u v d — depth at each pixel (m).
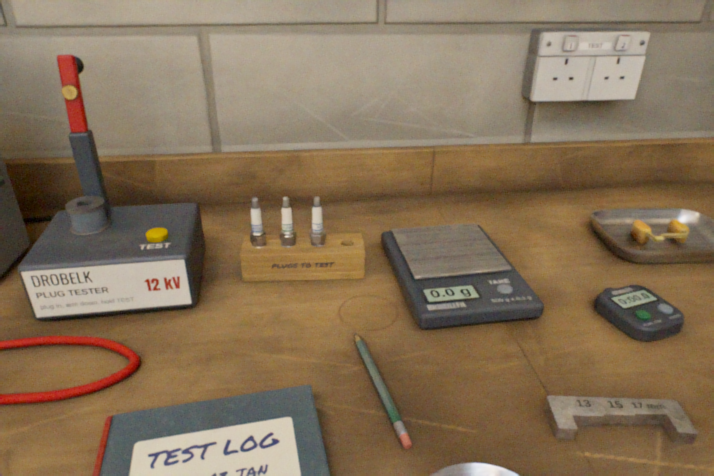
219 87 0.694
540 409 0.415
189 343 0.480
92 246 0.501
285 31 0.674
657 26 0.726
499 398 0.425
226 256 0.615
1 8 0.624
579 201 0.758
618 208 0.738
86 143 0.524
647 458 0.376
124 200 0.720
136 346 0.476
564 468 0.368
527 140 0.786
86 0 0.628
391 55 0.700
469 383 0.440
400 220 0.700
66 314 0.498
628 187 0.804
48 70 0.659
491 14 0.690
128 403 0.417
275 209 0.726
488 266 0.551
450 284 0.531
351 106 0.727
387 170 0.745
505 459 0.374
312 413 0.389
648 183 0.805
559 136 0.785
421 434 0.393
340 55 0.692
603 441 0.389
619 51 0.693
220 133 0.724
